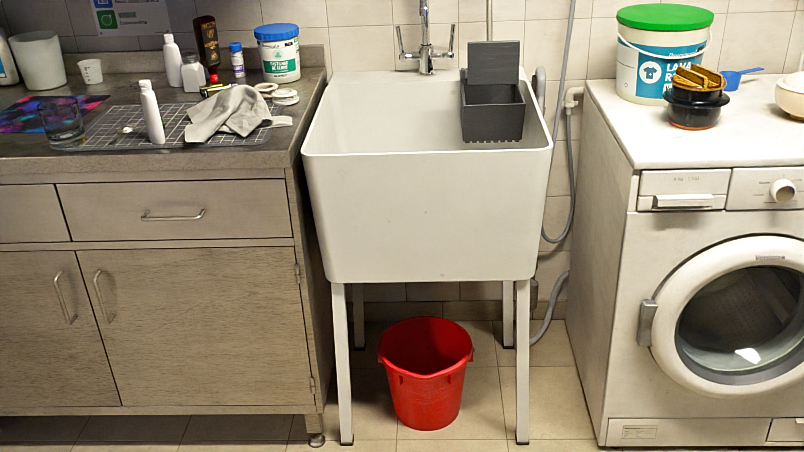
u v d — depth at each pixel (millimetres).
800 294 1731
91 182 1579
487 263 1658
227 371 1821
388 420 2057
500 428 2011
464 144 2005
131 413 1903
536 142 1697
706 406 1824
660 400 1820
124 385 1856
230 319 1741
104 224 1624
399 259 1660
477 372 2220
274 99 1753
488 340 2355
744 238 1576
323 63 2019
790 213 1552
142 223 1619
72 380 1854
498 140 1837
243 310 1727
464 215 1590
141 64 2039
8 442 2046
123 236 1638
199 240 1636
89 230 1633
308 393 1847
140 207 1600
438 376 1872
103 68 2049
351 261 1667
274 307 1719
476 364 2253
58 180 1574
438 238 1625
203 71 1883
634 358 1758
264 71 1903
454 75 1968
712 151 1527
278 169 1542
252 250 1644
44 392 1878
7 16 2010
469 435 1993
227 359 1802
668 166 1505
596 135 1857
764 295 1934
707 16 1711
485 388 2155
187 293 1708
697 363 1745
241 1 1967
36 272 1695
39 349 1808
